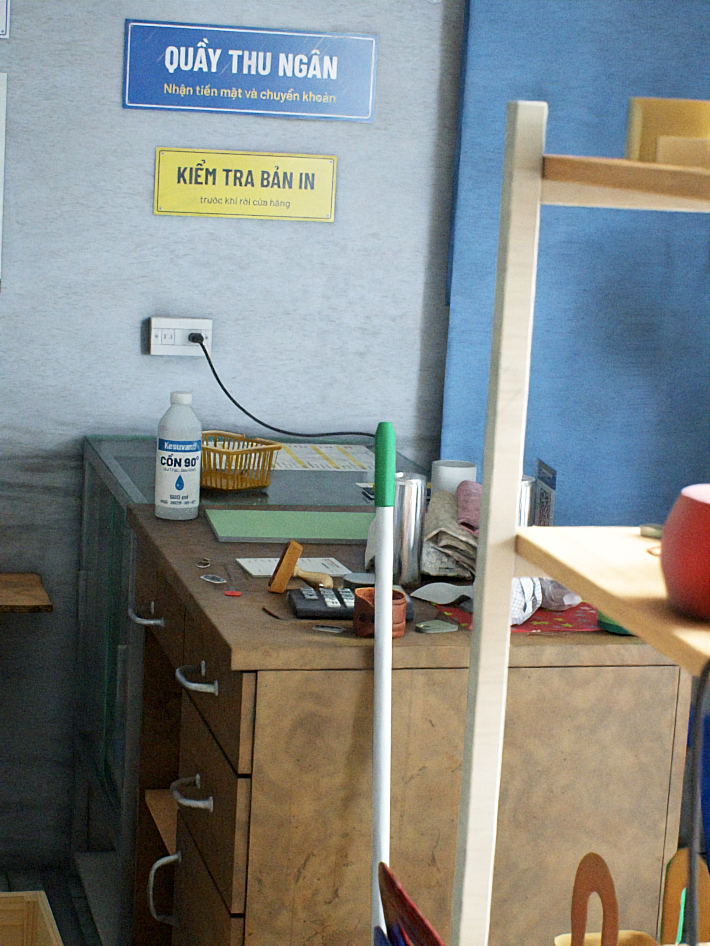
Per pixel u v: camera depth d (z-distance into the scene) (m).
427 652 2.616
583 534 1.679
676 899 2.199
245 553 3.091
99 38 3.971
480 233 4.134
